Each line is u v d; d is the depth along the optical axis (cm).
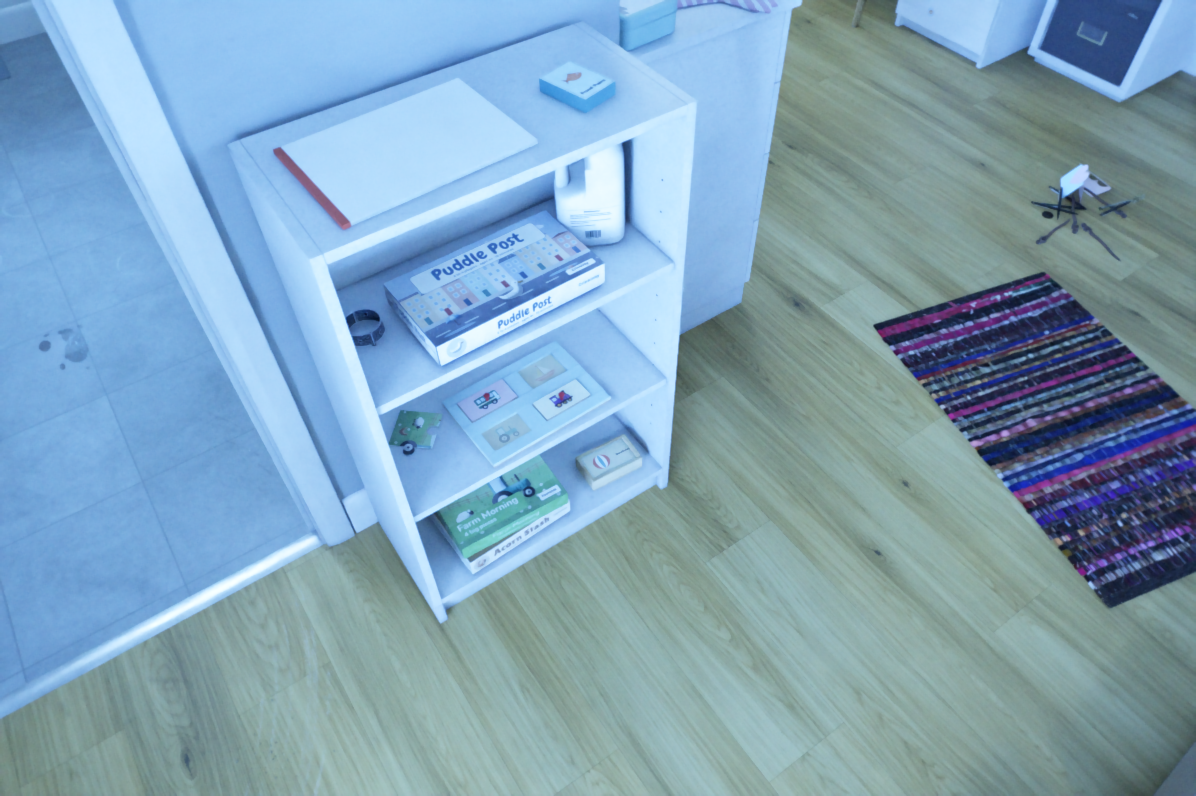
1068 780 157.8
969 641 175.4
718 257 220.0
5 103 314.4
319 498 178.7
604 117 122.2
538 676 172.1
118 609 183.0
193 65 112.3
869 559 187.9
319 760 162.2
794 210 266.8
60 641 178.5
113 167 287.3
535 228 145.9
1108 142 287.5
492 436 161.3
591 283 141.2
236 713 168.2
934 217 263.5
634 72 130.0
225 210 127.8
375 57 126.2
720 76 178.3
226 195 126.4
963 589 182.9
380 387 130.2
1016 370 221.9
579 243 143.2
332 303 109.6
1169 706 166.2
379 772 160.7
